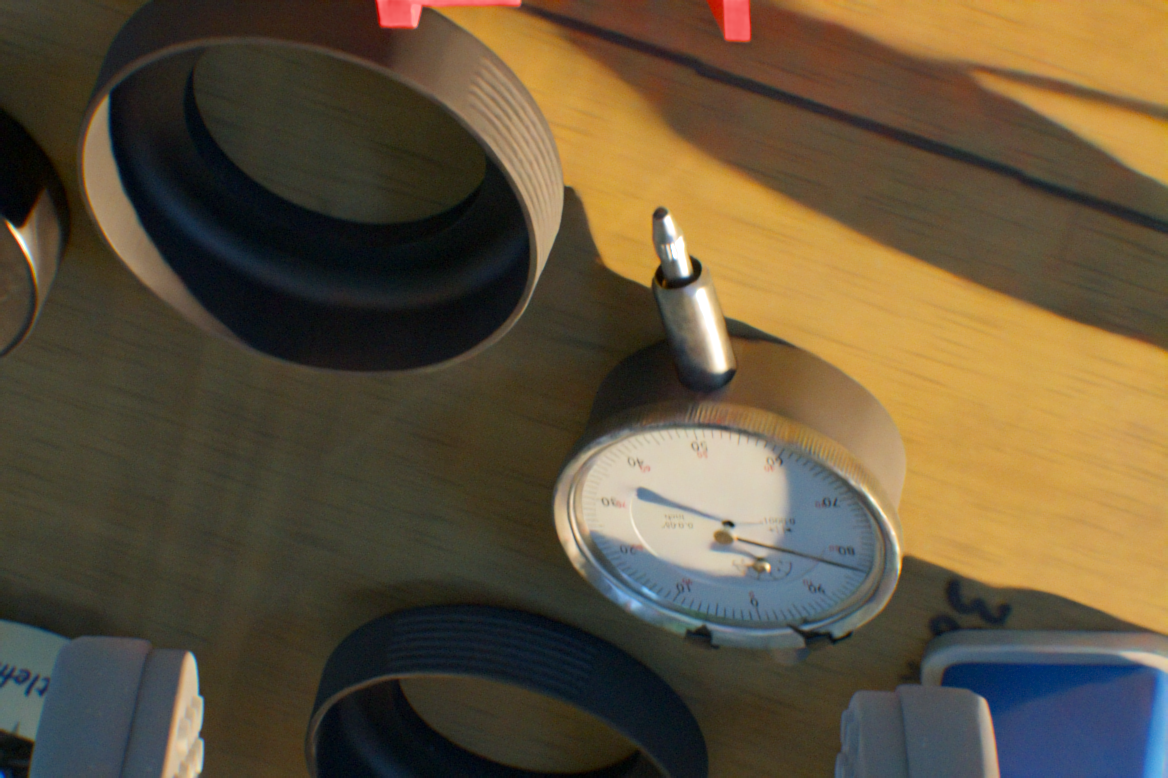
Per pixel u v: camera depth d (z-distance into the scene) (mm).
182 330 585
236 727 677
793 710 629
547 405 578
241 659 658
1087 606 587
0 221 546
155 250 544
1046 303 531
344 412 592
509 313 528
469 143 533
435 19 500
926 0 489
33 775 248
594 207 538
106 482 623
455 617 611
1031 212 517
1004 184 514
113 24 530
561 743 655
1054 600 587
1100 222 515
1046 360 541
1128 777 573
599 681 607
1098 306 529
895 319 542
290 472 608
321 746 641
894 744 256
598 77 516
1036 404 550
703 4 499
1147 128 498
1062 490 565
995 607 593
